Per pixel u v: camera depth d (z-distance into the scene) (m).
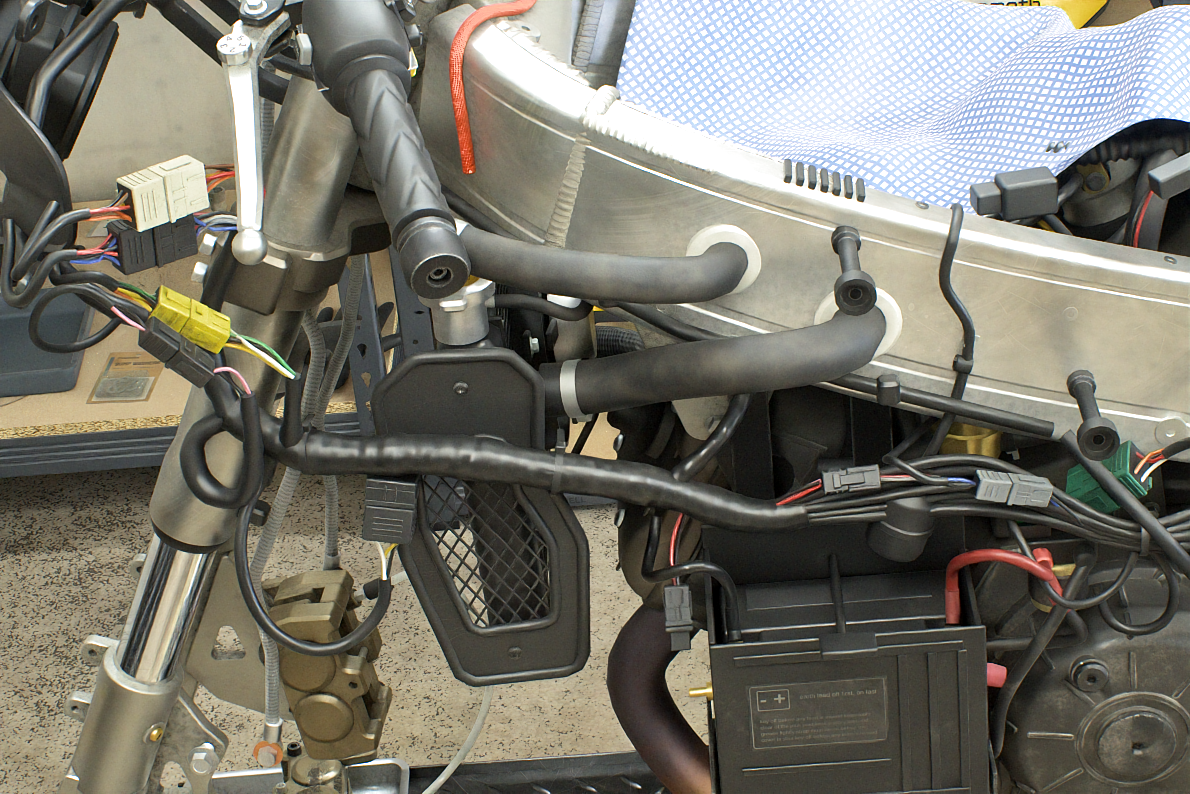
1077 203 1.748
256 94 1.471
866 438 1.673
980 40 1.861
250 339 1.560
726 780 1.672
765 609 1.696
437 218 1.377
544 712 2.883
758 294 1.587
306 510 3.277
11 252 1.531
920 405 1.601
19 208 1.562
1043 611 1.748
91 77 1.673
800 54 1.845
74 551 3.245
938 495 1.623
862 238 1.561
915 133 1.781
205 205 1.507
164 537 1.747
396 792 2.416
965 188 1.692
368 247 1.711
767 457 1.680
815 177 1.558
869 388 1.595
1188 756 1.750
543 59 1.598
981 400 1.614
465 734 2.862
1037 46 1.734
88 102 1.669
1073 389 1.602
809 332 1.542
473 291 1.581
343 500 3.290
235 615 2.023
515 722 2.873
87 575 3.196
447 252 1.359
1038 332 1.592
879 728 1.651
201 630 2.032
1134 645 1.710
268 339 1.669
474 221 1.624
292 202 1.620
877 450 1.677
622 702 1.921
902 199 1.575
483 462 1.591
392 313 3.290
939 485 1.583
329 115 1.593
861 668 1.629
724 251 1.556
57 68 1.597
